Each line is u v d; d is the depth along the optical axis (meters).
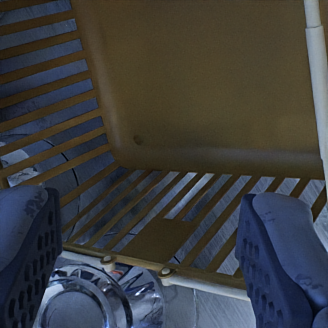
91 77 0.270
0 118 0.360
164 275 0.185
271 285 0.079
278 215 0.091
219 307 0.300
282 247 0.083
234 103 0.232
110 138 0.282
